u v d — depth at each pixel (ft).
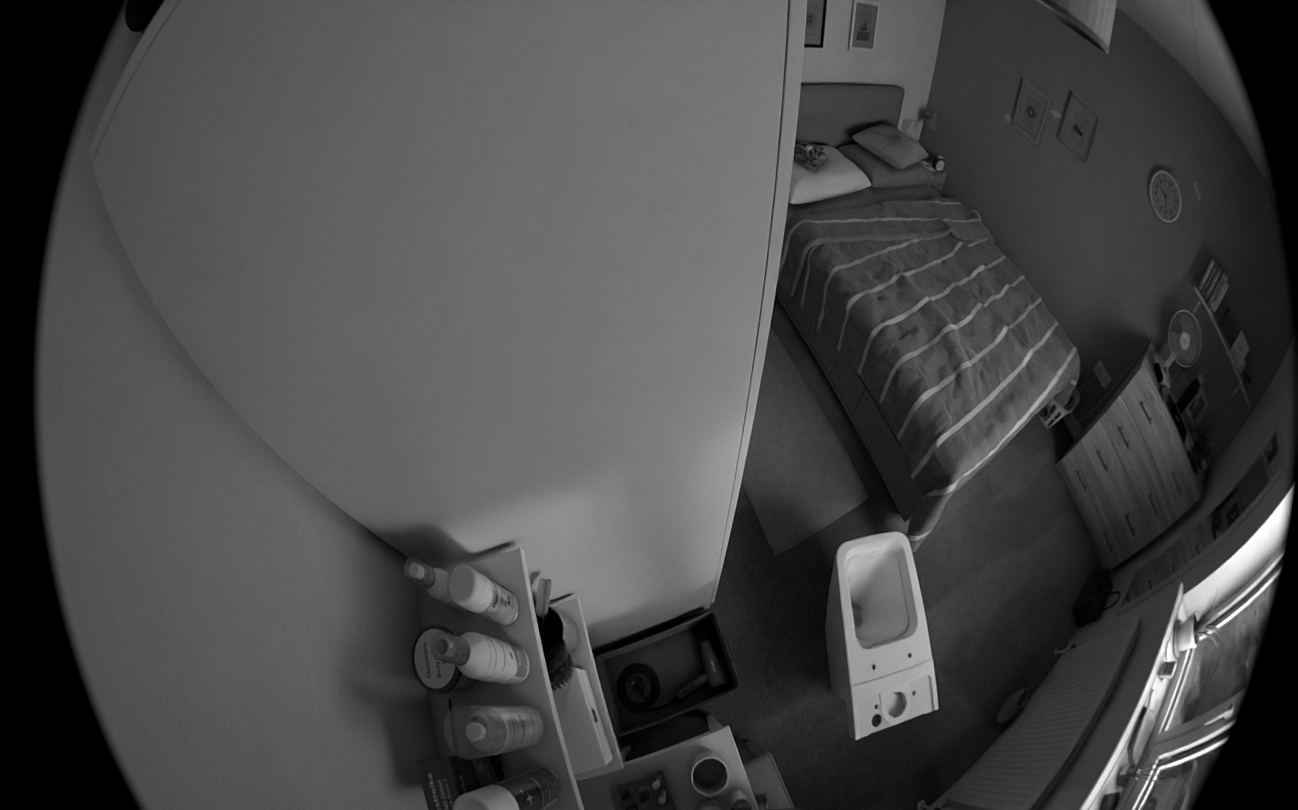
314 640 0.862
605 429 1.473
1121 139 2.886
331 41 0.384
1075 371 4.655
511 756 1.294
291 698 0.640
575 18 0.567
